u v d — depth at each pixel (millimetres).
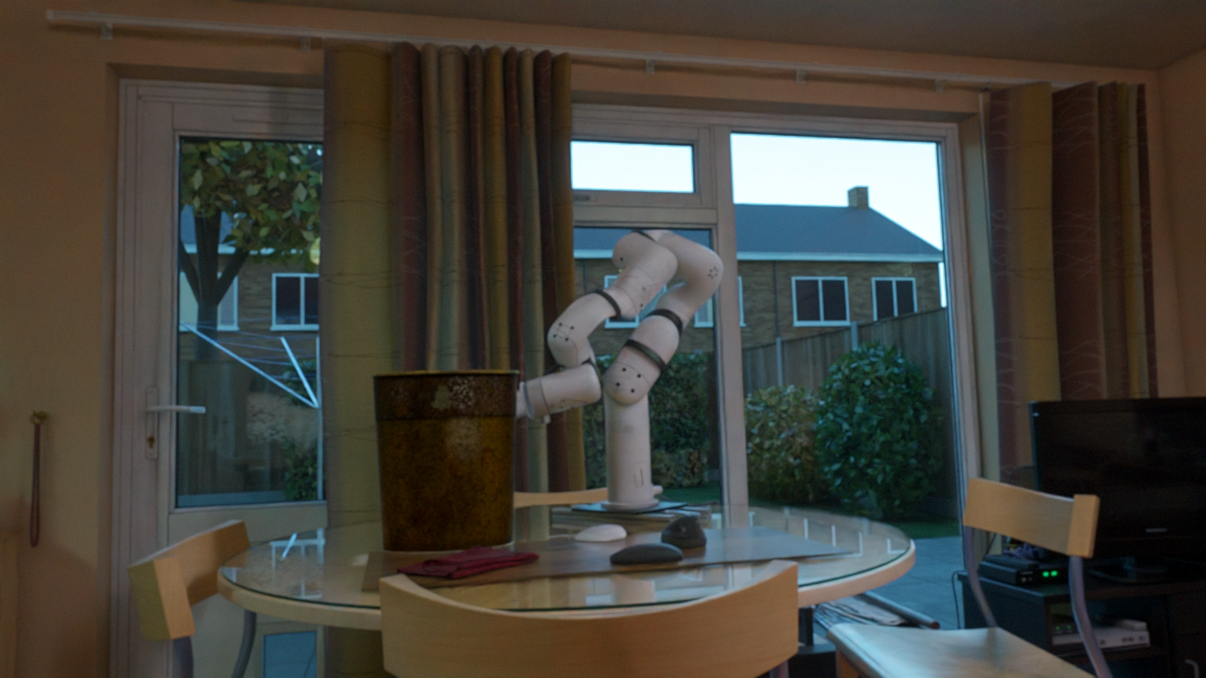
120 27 2591
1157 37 3166
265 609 1150
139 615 1258
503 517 1488
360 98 2582
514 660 917
